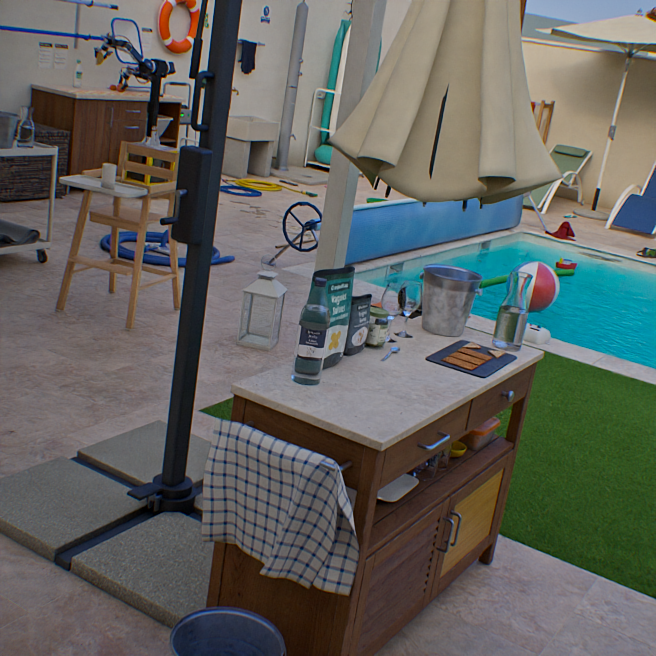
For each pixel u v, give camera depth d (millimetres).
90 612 2798
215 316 5722
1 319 5095
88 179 5202
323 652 2500
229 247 7486
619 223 11269
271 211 9183
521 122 4181
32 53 8337
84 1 8481
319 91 12292
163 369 4757
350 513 2297
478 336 3265
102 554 2997
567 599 3270
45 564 2995
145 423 4114
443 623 3020
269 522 2419
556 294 7350
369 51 4921
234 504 2485
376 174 4291
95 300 5662
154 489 3253
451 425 2681
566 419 4980
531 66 13393
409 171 4225
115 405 4247
